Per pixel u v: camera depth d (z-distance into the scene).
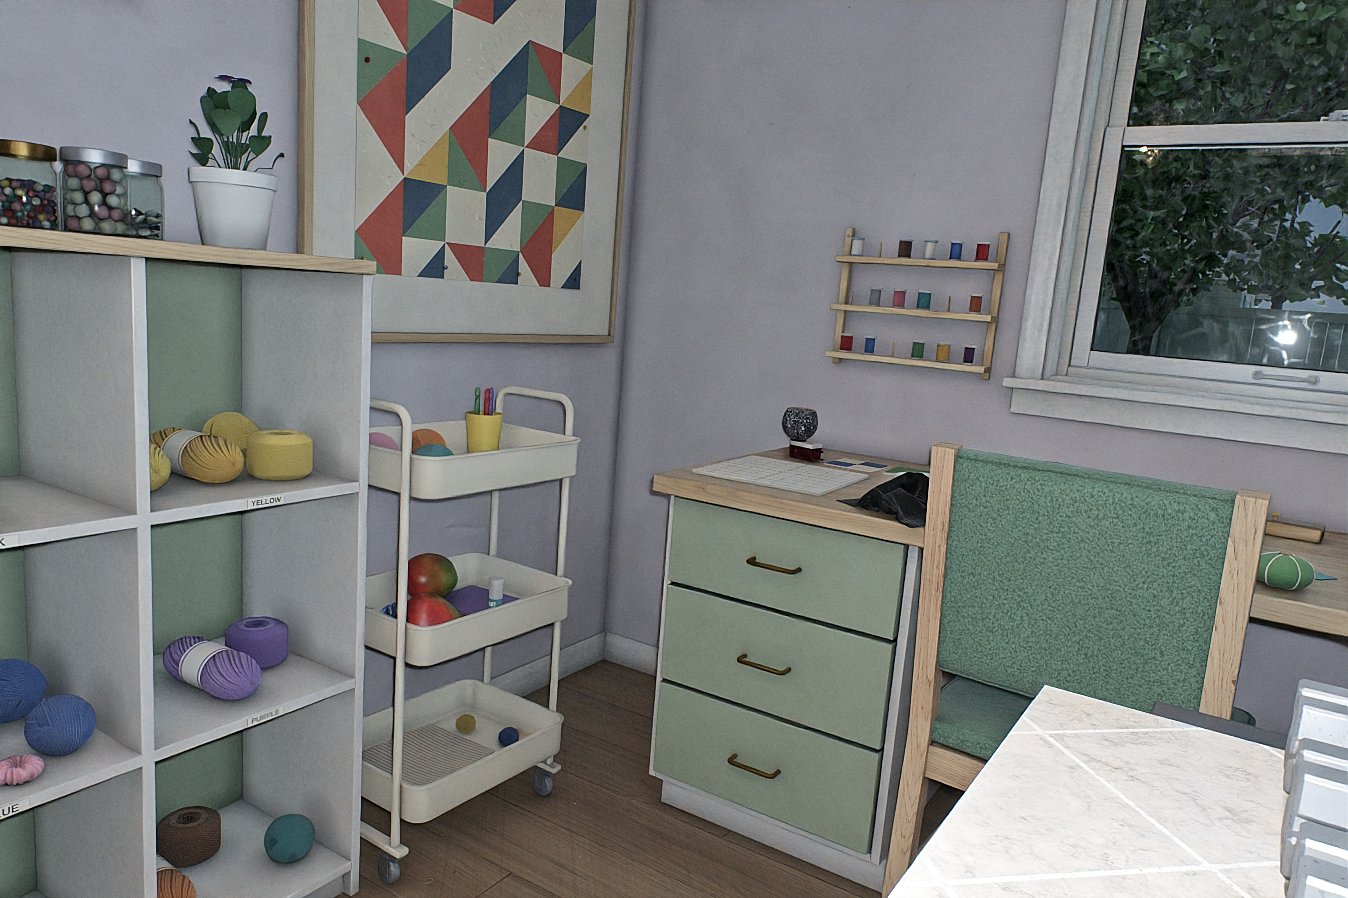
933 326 2.235
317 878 1.624
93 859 1.428
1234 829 0.368
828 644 1.741
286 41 1.703
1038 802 0.377
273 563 1.711
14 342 1.391
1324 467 1.853
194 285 1.604
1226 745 0.444
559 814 2.005
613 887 1.775
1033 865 0.333
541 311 2.373
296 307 1.600
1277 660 1.930
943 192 2.190
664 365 2.654
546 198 2.321
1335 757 0.346
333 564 1.619
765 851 1.930
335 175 1.812
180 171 1.580
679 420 2.646
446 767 1.838
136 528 1.263
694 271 2.569
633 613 2.805
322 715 1.680
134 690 1.310
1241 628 1.186
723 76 2.461
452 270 2.100
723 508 1.831
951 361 2.221
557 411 2.514
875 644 1.691
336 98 1.788
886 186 2.260
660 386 2.668
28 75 1.377
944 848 0.339
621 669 2.800
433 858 1.820
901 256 2.202
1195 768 0.418
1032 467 1.310
